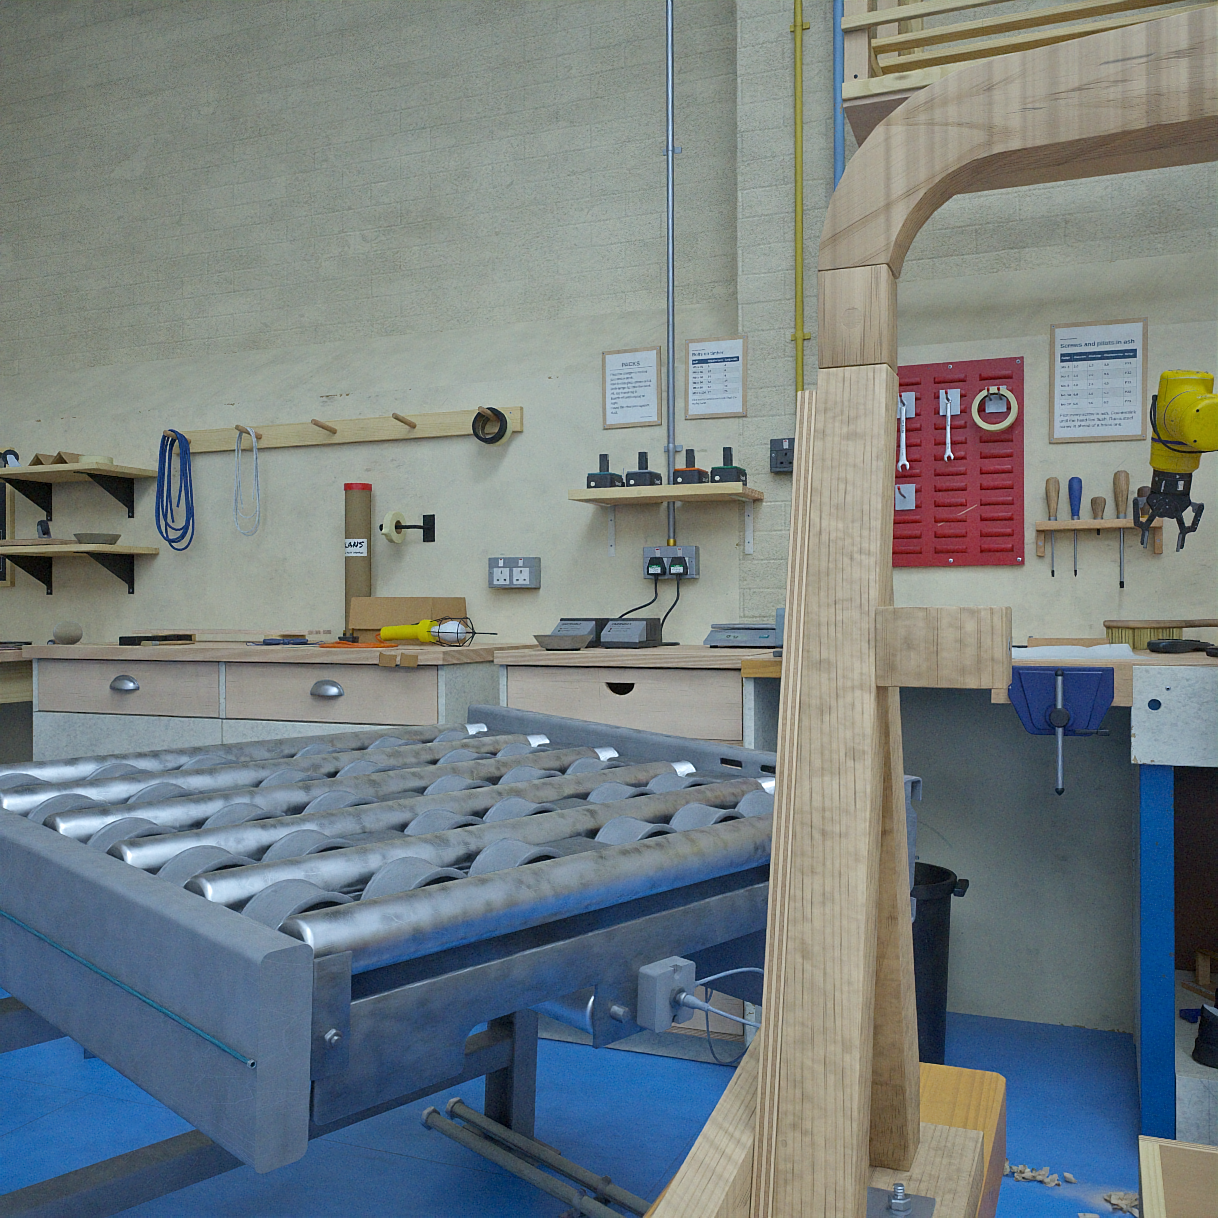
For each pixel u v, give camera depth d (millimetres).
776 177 3125
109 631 3985
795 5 3077
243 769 1624
